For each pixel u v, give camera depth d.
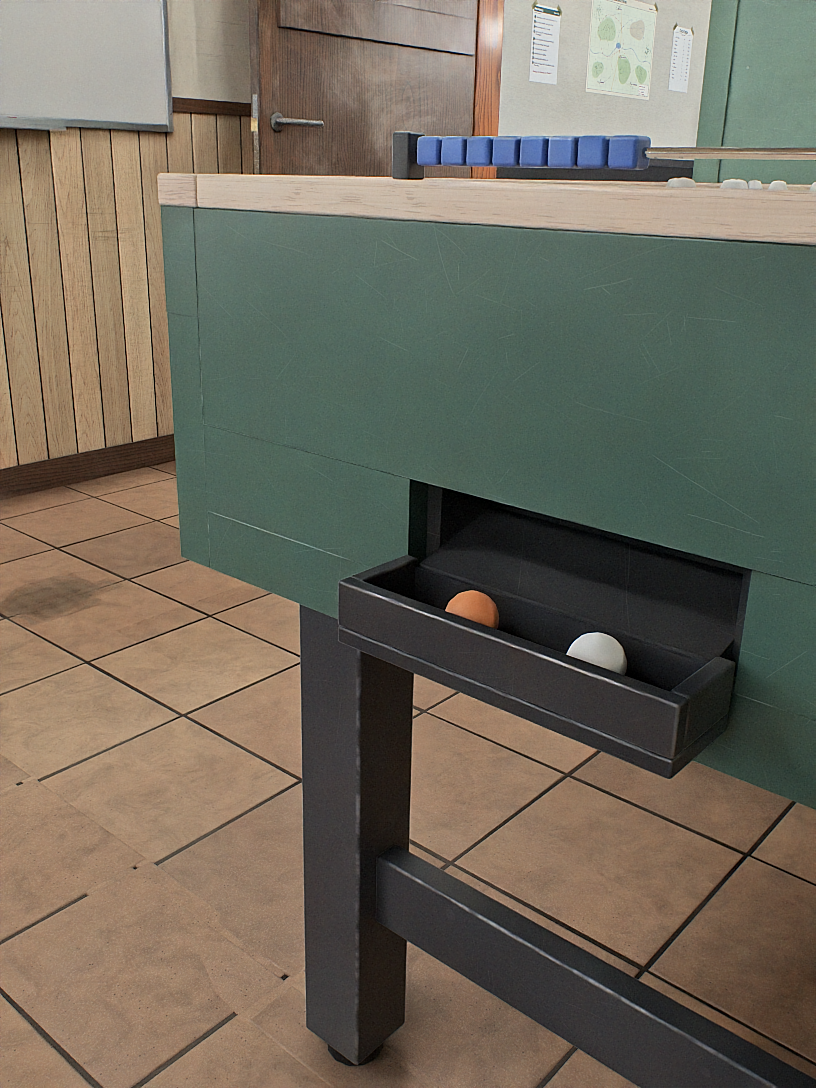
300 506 0.767
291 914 1.337
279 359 0.742
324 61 3.028
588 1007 0.870
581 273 0.564
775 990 1.230
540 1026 1.171
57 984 1.214
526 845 1.486
